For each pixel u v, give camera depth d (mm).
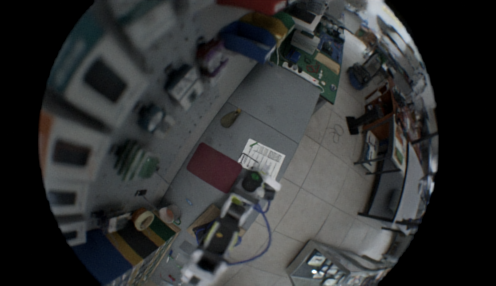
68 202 79
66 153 72
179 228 606
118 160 233
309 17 508
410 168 682
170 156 499
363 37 2142
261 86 804
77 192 107
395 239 913
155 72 238
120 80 141
